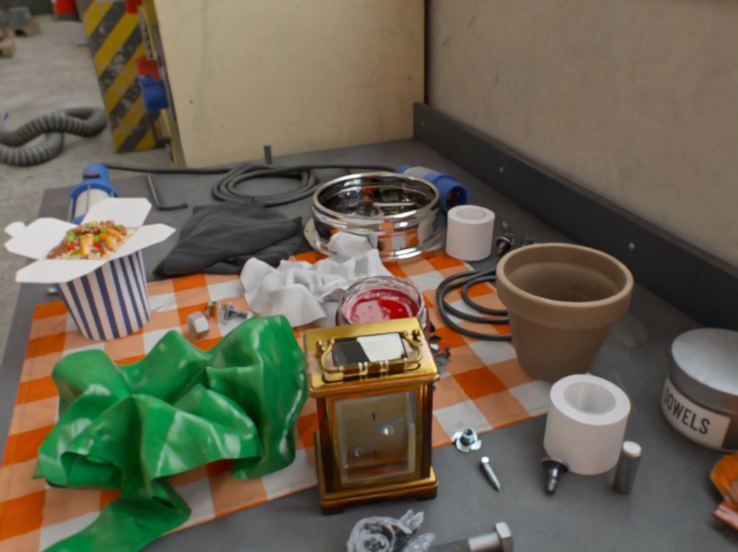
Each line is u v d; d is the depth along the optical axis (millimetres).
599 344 530
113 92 3975
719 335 513
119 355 607
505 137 1009
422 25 1155
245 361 482
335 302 645
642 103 718
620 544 411
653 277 680
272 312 642
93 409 465
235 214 845
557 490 451
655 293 682
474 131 1008
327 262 714
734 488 426
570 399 480
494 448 489
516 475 465
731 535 415
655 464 471
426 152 1141
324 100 1151
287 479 465
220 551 413
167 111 1532
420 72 1196
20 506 449
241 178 1022
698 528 420
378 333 425
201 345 619
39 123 4190
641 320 642
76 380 469
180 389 533
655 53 685
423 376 388
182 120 1074
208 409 439
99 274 588
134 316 634
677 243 640
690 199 681
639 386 551
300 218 852
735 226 633
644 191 743
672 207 707
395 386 387
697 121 651
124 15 3804
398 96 1202
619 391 469
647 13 684
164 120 1860
